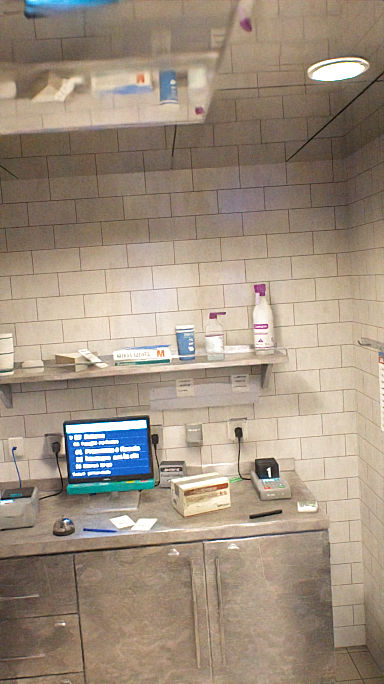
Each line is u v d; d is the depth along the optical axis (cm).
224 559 239.5
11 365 272.0
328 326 293.0
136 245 284.9
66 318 286.6
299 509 245.3
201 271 287.5
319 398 296.2
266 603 242.1
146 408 292.6
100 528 243.9
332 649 245.3
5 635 238.1
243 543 239.2
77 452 265.0
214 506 251.7
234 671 244.2
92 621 239.3
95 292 286.1
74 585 237.5
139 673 242.3
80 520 253.7
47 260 283.6
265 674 245.0
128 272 285.9
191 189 283.6
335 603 306.8
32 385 288.9
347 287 291.6
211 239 286.3
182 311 288.9
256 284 272.6
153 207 283.6
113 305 287.1
